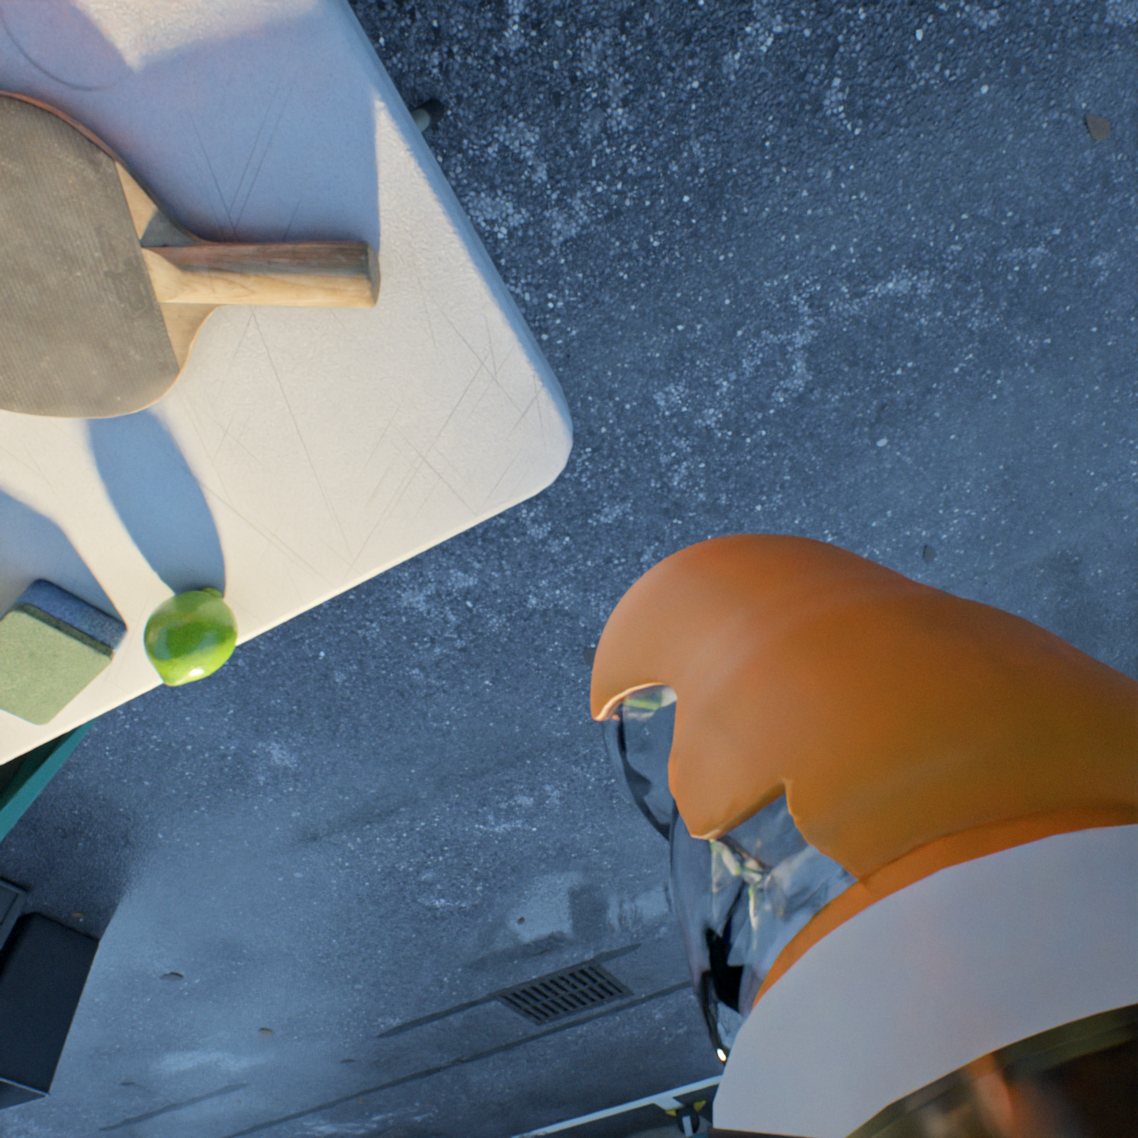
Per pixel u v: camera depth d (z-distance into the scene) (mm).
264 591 465
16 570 435
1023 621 77
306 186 330
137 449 397
